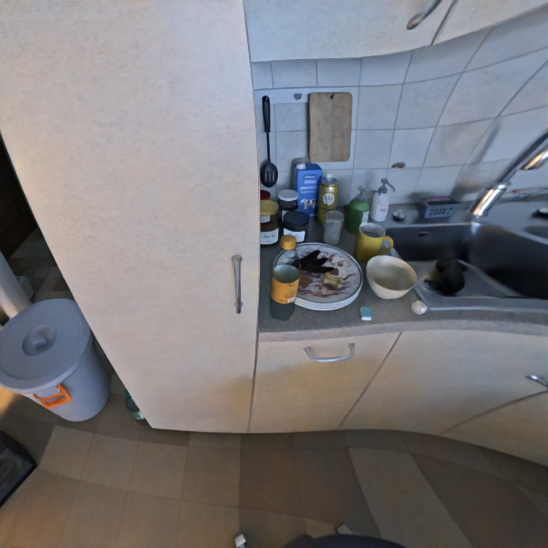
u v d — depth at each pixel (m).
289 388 0.810
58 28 0.345
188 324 0.682
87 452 1.208
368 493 0.883
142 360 0.818
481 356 0.603
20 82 0.401
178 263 0.573
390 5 0.423
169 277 0.599
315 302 0.625
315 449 1.035
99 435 1.281
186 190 0.477
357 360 0.685
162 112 0.406
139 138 0.436
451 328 0.536
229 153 0.427
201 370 0.803
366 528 0.827
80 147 0.459
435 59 0.679
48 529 0.956
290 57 0.508
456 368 0.649
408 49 0.452
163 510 0.956
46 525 0.967
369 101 0.778
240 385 0.829
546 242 0.663
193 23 0.324
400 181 0.907
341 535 0.377
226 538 0.856
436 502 0.858
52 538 0.934
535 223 0.725
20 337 1.235
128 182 0.485
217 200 0.478
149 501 0.991
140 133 0.431
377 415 0.883
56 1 0.323
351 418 0.918
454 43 0.658
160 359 0.798
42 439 1.281
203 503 0.956
